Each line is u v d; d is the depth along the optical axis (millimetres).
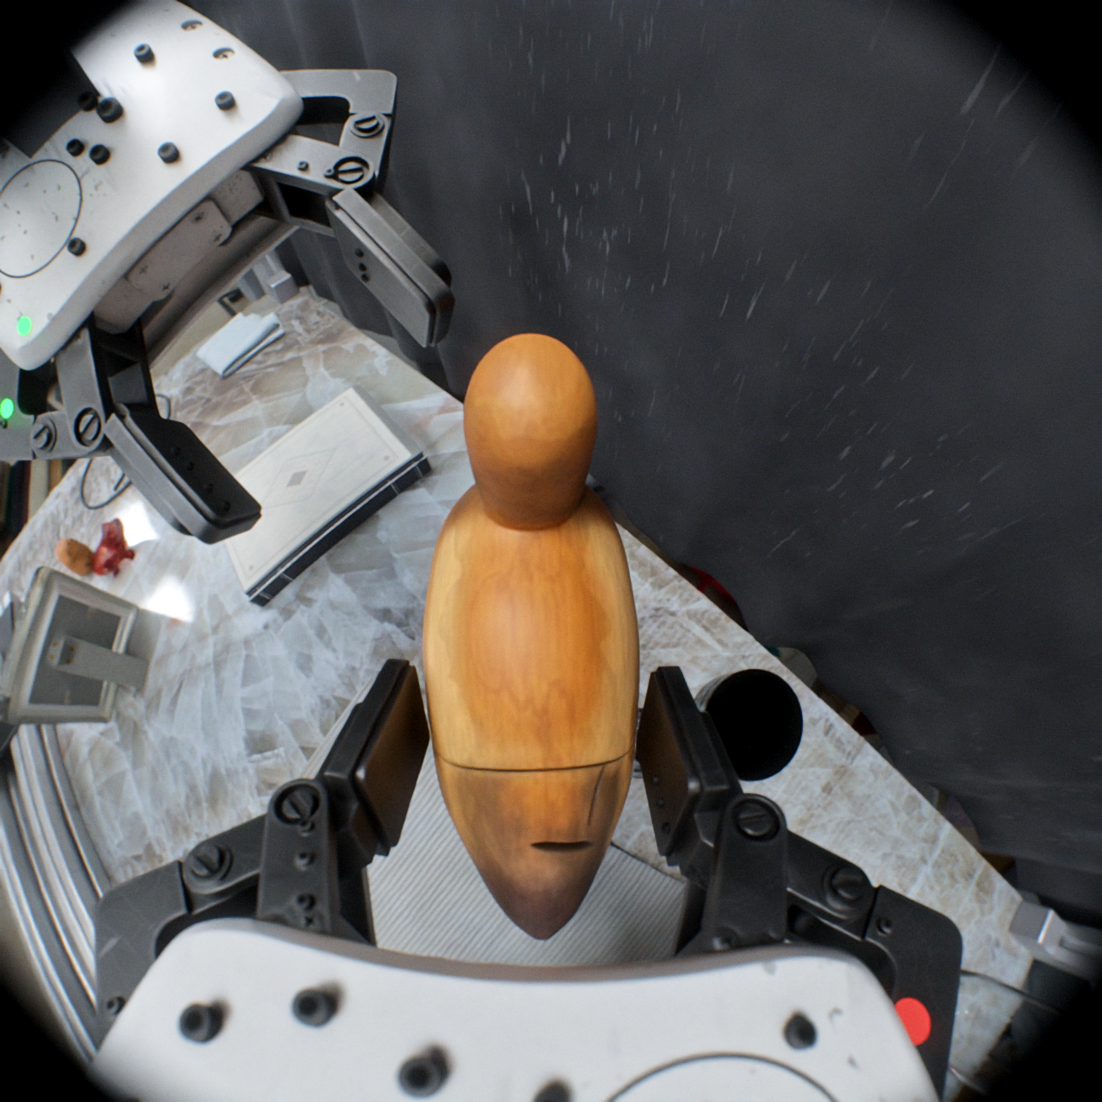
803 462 164
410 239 77
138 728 244
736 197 95
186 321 82
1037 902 294
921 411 104
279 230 88
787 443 160
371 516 324
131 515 333
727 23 51
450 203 188
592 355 227
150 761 234
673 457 224
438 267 81
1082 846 105
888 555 144
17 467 1101
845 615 193
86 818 201
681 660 278
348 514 302
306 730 256
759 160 80
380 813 69
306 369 404
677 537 279
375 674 274
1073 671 90
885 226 68
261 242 87
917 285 76
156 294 66
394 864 219
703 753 69
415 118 141
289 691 267
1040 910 138
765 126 70
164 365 1695
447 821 232
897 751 230
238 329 431
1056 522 76
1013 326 61
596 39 75
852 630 214
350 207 64
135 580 301
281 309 468
